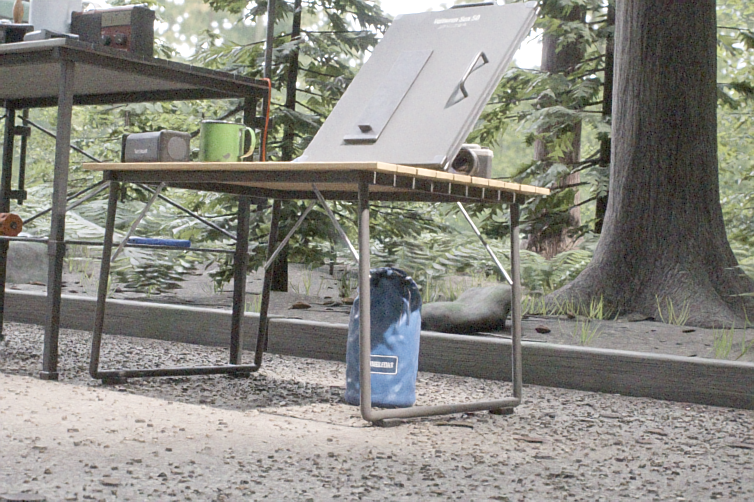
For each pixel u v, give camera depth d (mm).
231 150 2456
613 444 2195
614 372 3134
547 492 1669
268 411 2394
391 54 2733
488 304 4883
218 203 7039
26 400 2343
